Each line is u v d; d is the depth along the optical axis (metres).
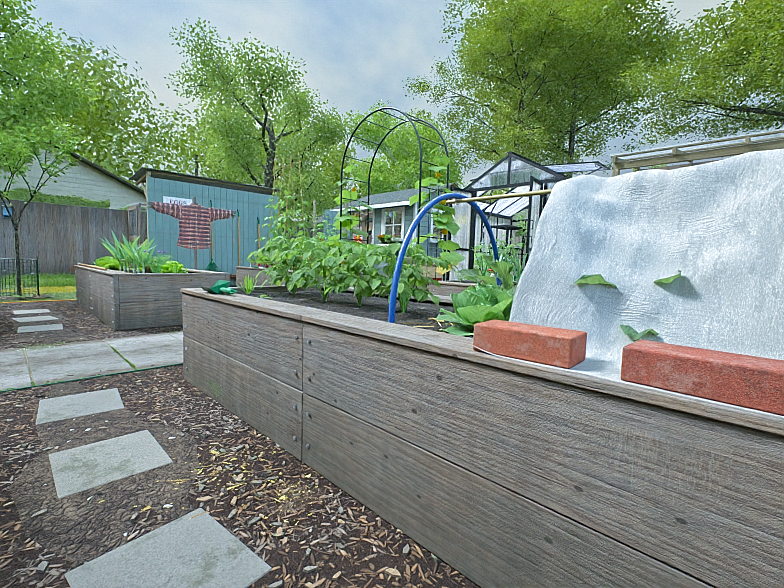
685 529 0.565
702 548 0.552
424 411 0.909
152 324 3.597
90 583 0.806
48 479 1.170
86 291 4.440
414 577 0.846
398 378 0.965
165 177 7.599
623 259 0.855
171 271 3.829
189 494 1.115
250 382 1.554
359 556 0.901
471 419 0.817
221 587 0.804
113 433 1.476
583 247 0.881
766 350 0.626
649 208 0.901
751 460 0.511
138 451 1.343
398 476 0.980
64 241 9.726
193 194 7.590
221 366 1.757
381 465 1.024
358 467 1.092
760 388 0.511
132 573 0.833
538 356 0.724
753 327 0.649
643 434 0.597
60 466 1.238
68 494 1.097
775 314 0.624
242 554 0.894
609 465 0.633
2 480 1.159
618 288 0.816
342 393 1.129
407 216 9.471
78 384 2.007
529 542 0.738
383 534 0.975
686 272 0.774
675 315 0.750
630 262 0.847
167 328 3.570
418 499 0.935
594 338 0.798
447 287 3.447
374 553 0.911
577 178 1.016
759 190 0.740
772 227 0.677
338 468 1.159
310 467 1.276
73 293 6.171
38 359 2.438
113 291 3.378
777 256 0.649
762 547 0.508
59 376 2.121
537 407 0.714
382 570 0.862
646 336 0.761
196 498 1.098
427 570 0.866
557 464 0.693
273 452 1.366
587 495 0.659
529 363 0.726
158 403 1.783
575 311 0.826
